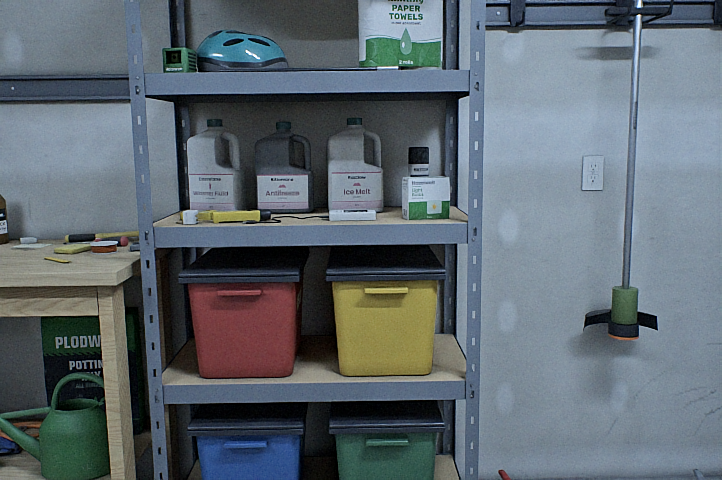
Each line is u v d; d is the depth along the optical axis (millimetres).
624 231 2136
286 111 2210
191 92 1726
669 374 2365
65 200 2247
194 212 1829
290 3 2158
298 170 2039
